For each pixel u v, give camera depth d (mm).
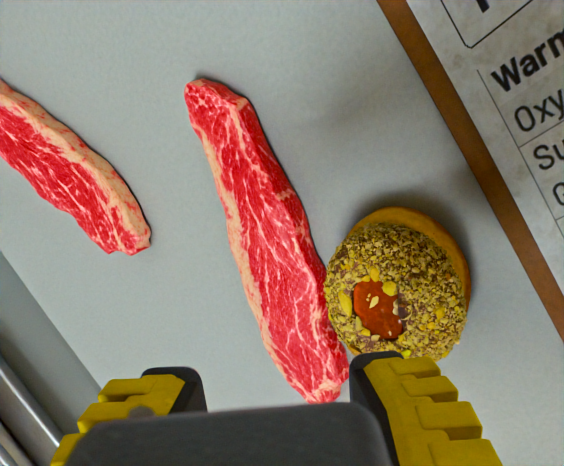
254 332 280
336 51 178
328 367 252
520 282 193
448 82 164
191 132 227
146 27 209
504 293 198
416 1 154
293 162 211
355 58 177
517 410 225
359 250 184
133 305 321
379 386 122
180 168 242
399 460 99
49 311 376
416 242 179
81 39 228
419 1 154
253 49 192
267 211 217
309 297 233
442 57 160
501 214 179
